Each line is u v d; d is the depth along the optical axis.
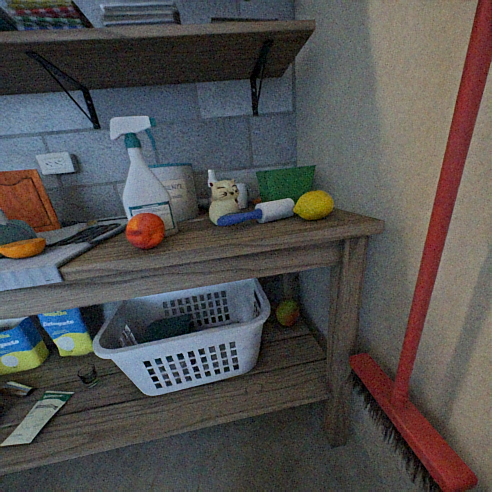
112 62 0.620
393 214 0.487
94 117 0.802
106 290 0.460
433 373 0.448
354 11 0.509
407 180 0.440
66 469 0.801
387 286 0.540
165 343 0.613
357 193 0.598
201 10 0.749
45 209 0.724
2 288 0.385
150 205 0.487
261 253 0.485
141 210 0.482
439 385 0.439
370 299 0.613
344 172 0.642
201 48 0.601
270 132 0.916
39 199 0.708
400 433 0.442
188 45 0.581
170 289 0.482
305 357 0.829
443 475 0.350
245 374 0.788
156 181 0.491
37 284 0.392
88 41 0.521
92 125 0.815
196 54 0.628
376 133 0.500
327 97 0.669
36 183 0.694
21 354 0.887
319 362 0.802
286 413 0.902
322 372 0.762
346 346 0.604
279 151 0.948
